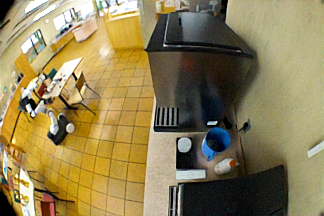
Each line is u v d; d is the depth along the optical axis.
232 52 0.439
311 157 0.199
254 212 0.236
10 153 0.913
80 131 2.062
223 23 0.656
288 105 0.397
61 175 1.482
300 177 0.226
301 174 0.227
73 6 4.862
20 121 2.170
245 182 0.313
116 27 3.016
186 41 0.449
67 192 1.304
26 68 2.555
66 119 2.019
